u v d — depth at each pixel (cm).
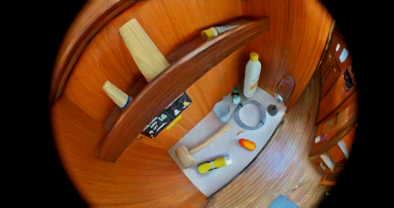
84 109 11.1
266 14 19.6
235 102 50.7
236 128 46.3
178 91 16.2
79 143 5.8
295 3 7.2
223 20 24.9
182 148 42.3
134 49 11.0
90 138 9.9
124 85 18.5
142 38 10.7
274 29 22.3
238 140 43.3
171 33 19.1
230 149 42.1
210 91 43.3
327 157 35.1
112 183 7.9
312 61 16.6
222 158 37.6
